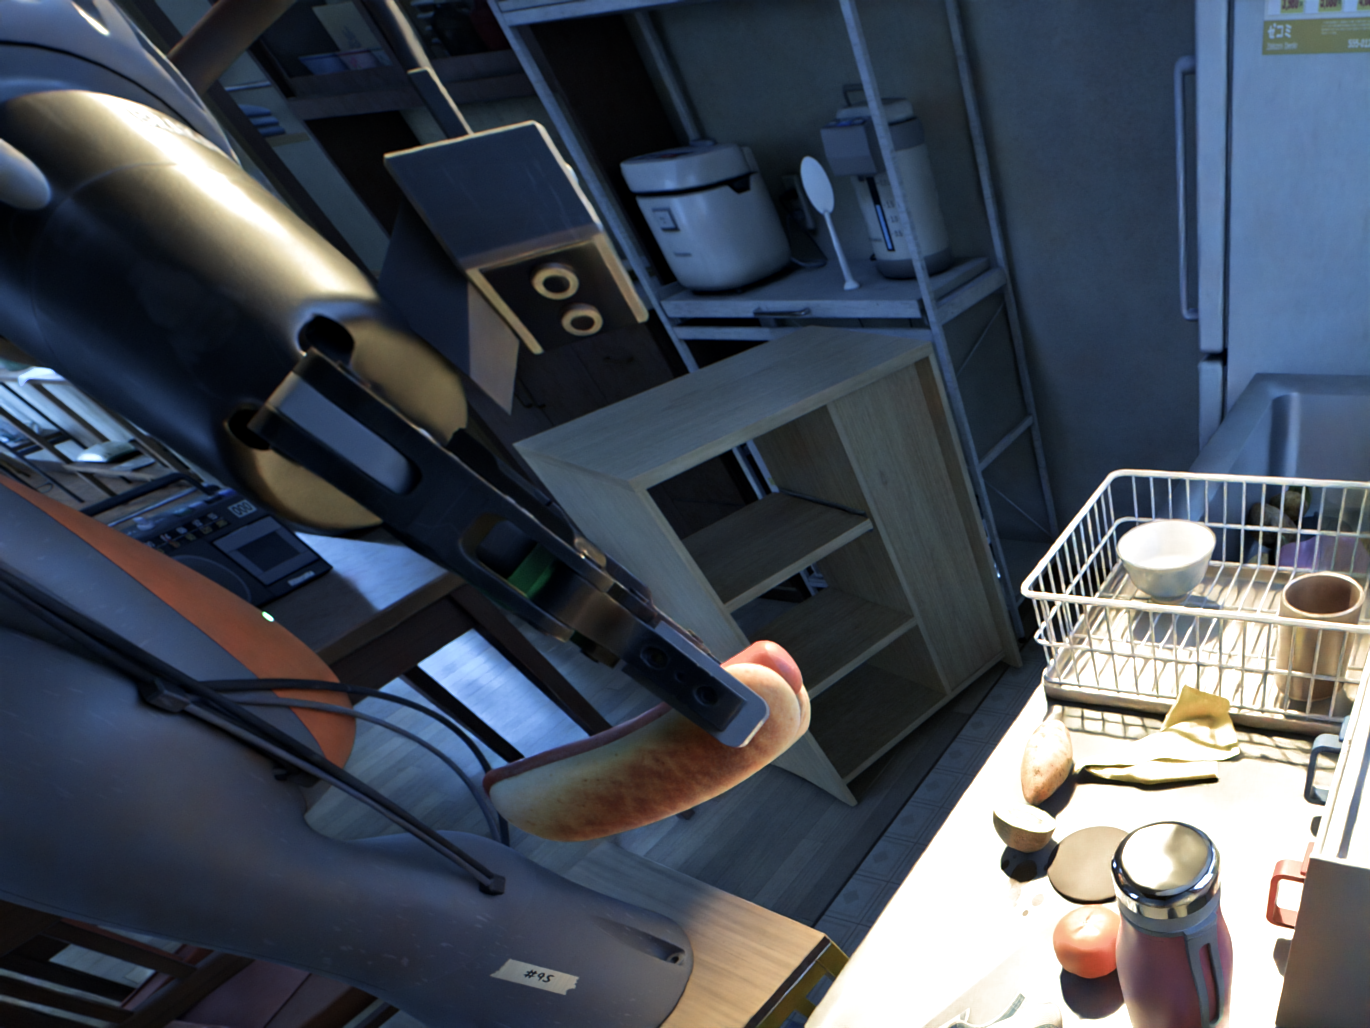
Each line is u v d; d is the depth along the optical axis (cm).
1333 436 117.1
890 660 201.0
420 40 162.2
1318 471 122.2
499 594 16.6
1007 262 168.6
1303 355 119.7
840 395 132.3
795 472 157.6
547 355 188.0
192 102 15.7
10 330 14.6
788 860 171.9
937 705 196.3
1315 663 57.5
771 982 69.6
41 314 14.2
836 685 214.4
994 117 147.6
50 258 13.7
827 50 147.1
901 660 197.3
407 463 15.0
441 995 54.2
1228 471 99.0
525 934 56.6
